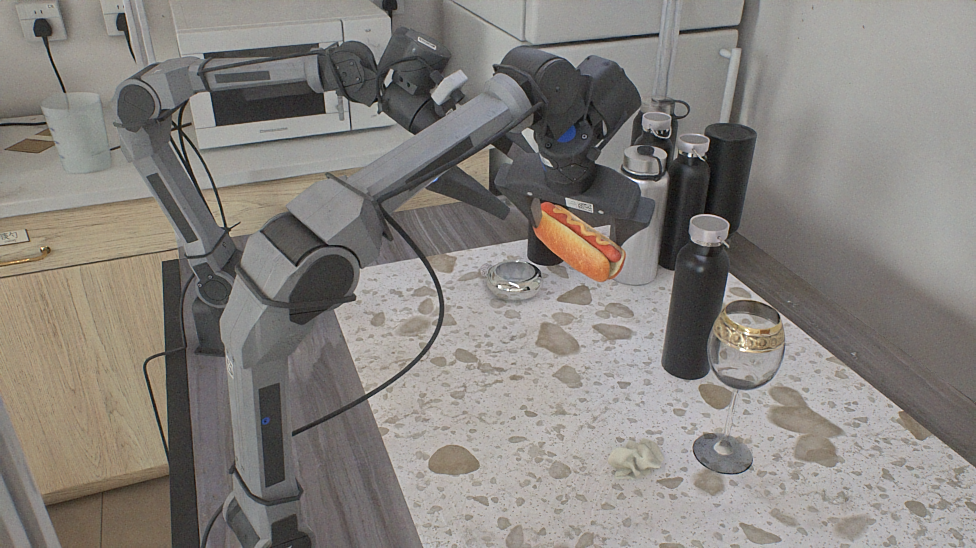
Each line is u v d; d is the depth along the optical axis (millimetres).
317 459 1014
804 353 1218
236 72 987
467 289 1373
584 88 747
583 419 1081
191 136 1857
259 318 621
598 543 898
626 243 1347
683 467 1003
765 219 1990
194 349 1218
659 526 920
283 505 713
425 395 1123
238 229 1762
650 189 1288
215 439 1045
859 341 1251
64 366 1764
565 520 927
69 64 1951
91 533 1902
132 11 1264
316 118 1814
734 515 936
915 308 1611
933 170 1513
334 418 1083
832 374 1173
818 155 1782
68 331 1728
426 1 2210
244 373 645
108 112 1998
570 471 996
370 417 1085
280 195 1761
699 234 1052
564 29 1696
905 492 970
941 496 965
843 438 1053
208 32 1640
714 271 1063
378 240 653
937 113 1482
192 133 1874
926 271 1570
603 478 986
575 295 1358
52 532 212
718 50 1874
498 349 1220
